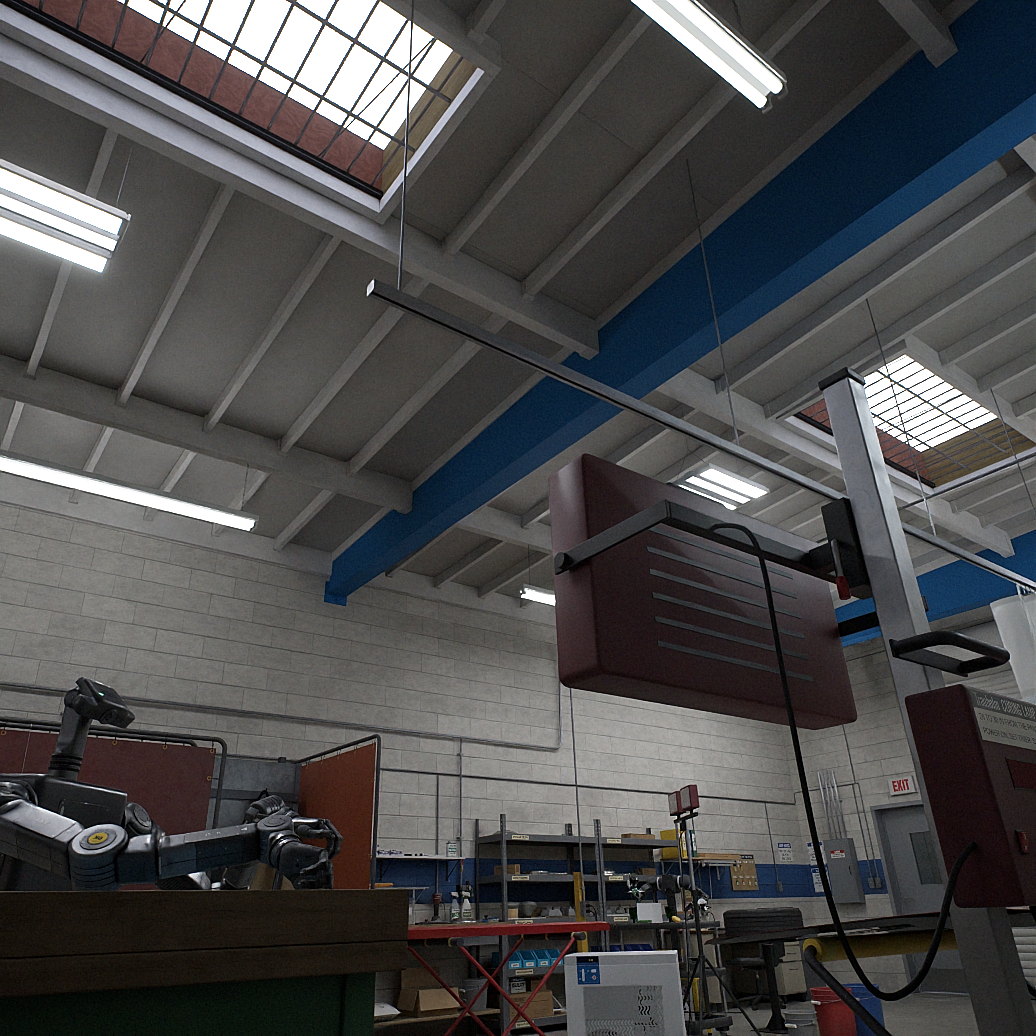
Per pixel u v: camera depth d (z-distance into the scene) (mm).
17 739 3635
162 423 5894
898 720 10383
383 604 8392
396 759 7815
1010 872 1078
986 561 4772
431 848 7686
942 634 1249
